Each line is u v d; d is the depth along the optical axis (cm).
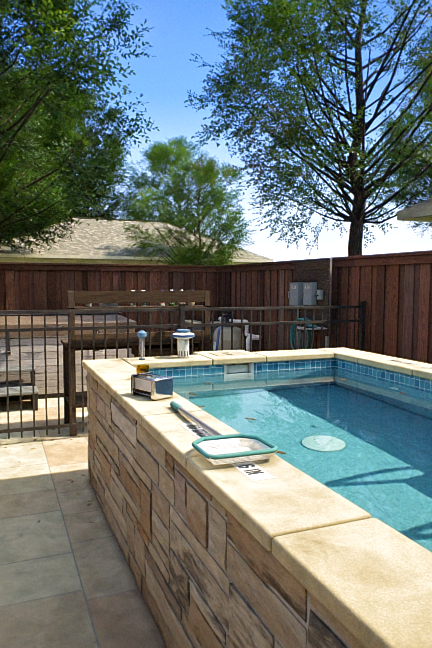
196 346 578.0
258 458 176.5
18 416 604.6
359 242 1060.3
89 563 289.4
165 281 1030.8
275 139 1053.8
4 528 329.9
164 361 402.0
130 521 278.6
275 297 851.2
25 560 292.5
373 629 92.1
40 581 271.8
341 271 686.8
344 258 673.1
